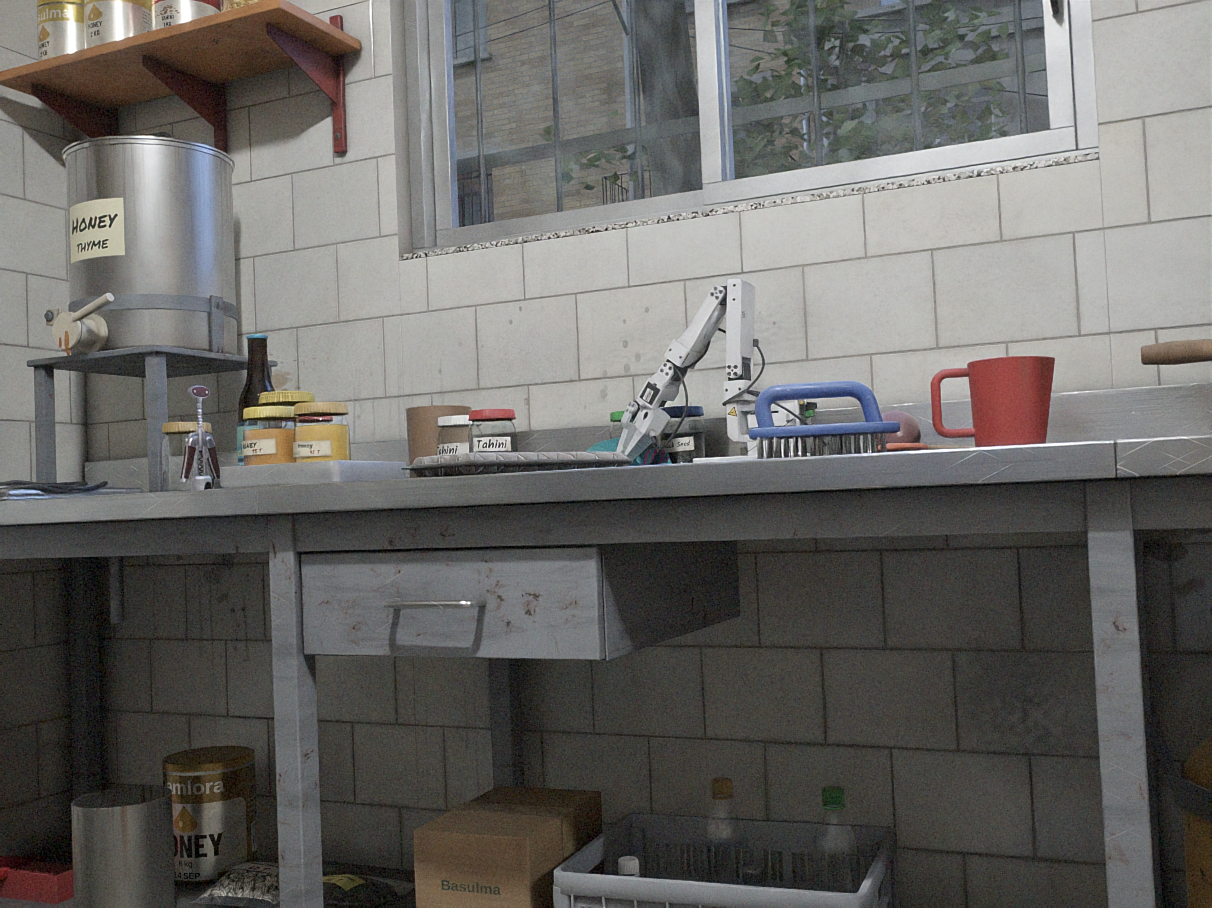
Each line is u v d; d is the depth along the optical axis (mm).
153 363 1964
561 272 2062
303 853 1516
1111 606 1125
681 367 1774
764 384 1907
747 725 1910
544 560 1388
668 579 1556
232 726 2349
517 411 2094
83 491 1843
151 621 2441
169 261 2037
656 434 1795
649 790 1979
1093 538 1133
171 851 1925
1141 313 1680
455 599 1437
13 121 2401
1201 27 1654
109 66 2253
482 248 2131
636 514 1335
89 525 1684
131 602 2465
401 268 2200
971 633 1769
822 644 1861
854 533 1233
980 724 1761
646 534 1330
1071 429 1702
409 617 1464
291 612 1527
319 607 1521
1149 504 1118
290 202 2310
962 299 1782
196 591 2393
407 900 1966
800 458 1222
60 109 2378
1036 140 1791
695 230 1961
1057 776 1716
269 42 2171
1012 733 1742
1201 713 1640
